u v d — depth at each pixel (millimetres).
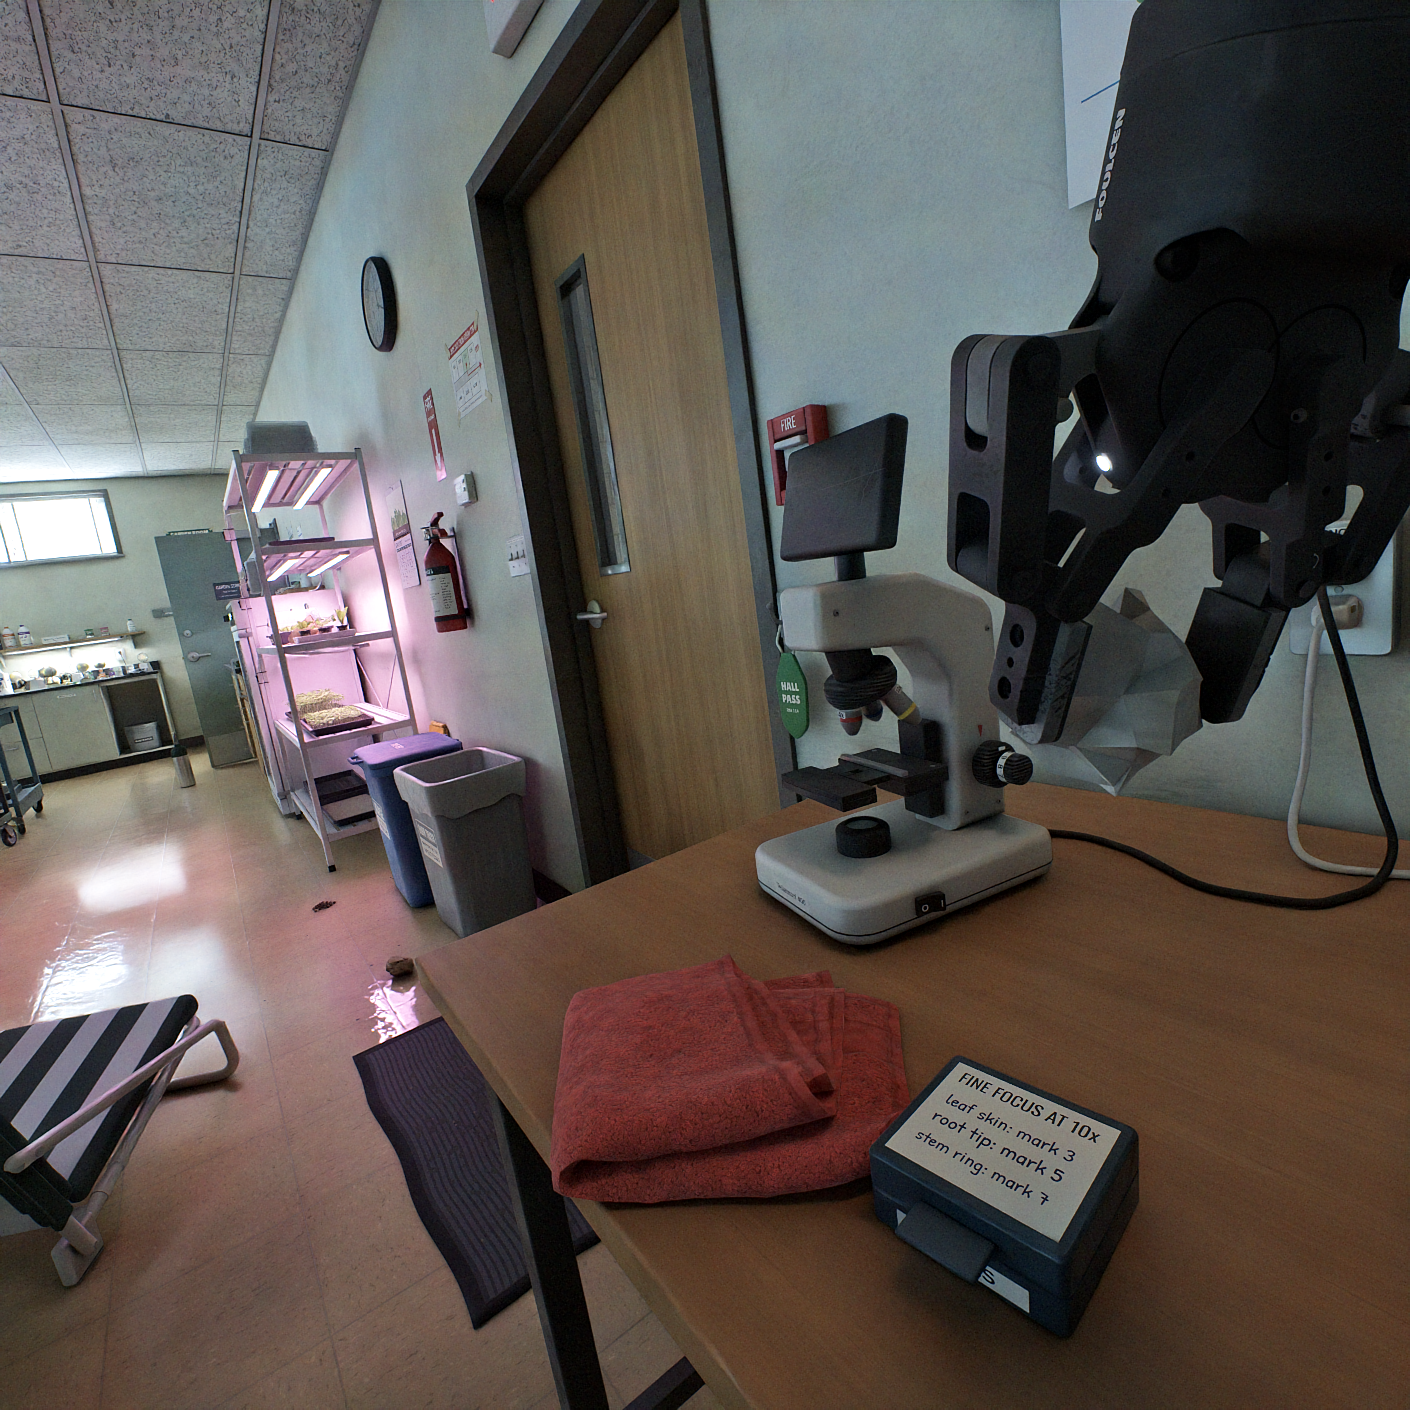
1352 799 657
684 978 511
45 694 6563
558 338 1882
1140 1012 438
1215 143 130
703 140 1136
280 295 3907
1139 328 148
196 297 3770
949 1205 290
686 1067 401
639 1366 961
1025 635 188
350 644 3409
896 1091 389
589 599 2047
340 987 2117
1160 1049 404
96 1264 1227
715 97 1107
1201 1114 355
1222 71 126
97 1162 1304
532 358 1936
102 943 2672
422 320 2348
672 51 1320
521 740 2410
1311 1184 307
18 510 6869
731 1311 292
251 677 3999
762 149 1059
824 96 953
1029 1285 268
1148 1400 239
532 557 2001
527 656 2213
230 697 6202
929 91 837
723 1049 413
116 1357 1051
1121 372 153
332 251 3064
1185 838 663
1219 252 142
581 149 1620
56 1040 1577
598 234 1637
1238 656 202
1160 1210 308
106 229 3021
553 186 1748
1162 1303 270
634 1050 422
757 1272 308
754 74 1039
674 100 1344
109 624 7311
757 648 1493
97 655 7266
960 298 864
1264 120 124
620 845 2190
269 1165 1427
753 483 1215
